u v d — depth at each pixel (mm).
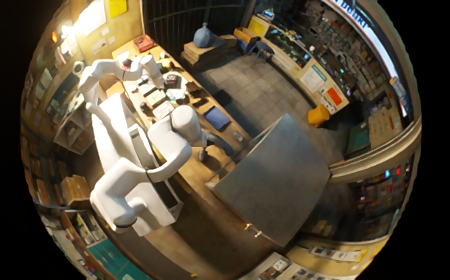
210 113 985
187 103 985
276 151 461
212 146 901
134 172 266
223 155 892
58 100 615
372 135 1509
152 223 679
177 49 2072
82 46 595
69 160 1090
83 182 1059
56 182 509
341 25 1982
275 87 2517
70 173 1060
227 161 881
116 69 486
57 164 729
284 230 348
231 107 2132
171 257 1091
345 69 2833
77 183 882
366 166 269
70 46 402
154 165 1595
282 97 2452
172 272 937
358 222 1558
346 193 1927
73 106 784
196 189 777
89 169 1273
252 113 2165
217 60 2367
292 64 2402
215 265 1142
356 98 3239
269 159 445
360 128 2160
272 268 950
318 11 2354
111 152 797
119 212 206
